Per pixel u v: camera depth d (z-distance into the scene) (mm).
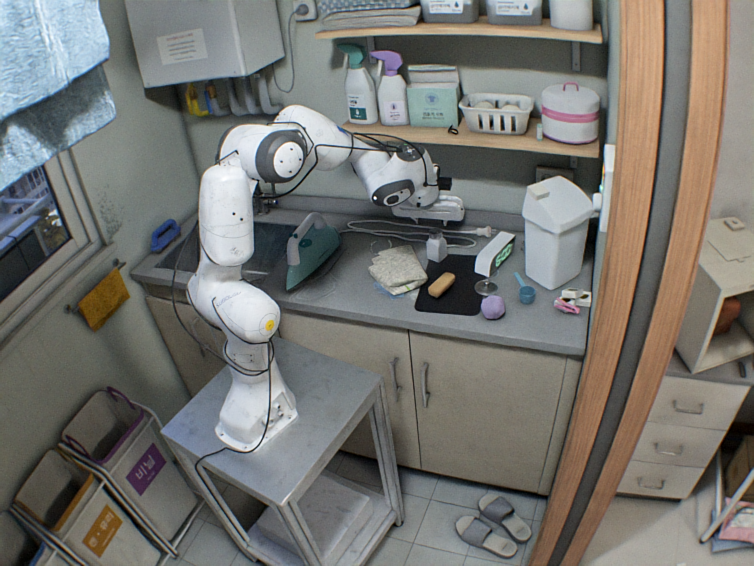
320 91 1691
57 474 1504
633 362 952
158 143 1867
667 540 1549
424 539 1770
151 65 1555
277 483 1130
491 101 1449
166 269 1807
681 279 796
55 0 435
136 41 1513
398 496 1710
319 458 1181
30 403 1432
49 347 1505
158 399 2055
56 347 1534
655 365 921
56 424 1543
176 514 1806
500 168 1625
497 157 1606
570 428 1119
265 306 1046
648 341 897
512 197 1670
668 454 1444
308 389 1356
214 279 1084
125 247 1797
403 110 1480
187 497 1866
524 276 1529
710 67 577
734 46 1068
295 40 1602
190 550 1799
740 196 1320
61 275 1555
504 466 1716
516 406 1514
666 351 892
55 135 520
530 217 1385
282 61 1667
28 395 1424
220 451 1210
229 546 1811
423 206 1443
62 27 458
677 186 720
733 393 1254
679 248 766
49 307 1481
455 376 1532
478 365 1470
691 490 1688
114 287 1701
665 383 1337
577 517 1336
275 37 1572
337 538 1561
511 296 1465
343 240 1804
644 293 855
